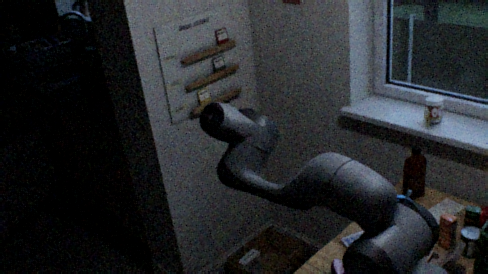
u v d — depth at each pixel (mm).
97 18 1977
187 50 2034
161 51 1944
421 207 936
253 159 1090
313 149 2309
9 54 3615
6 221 2664
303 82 2177
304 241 2626
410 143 1898
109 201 2898
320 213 2463
